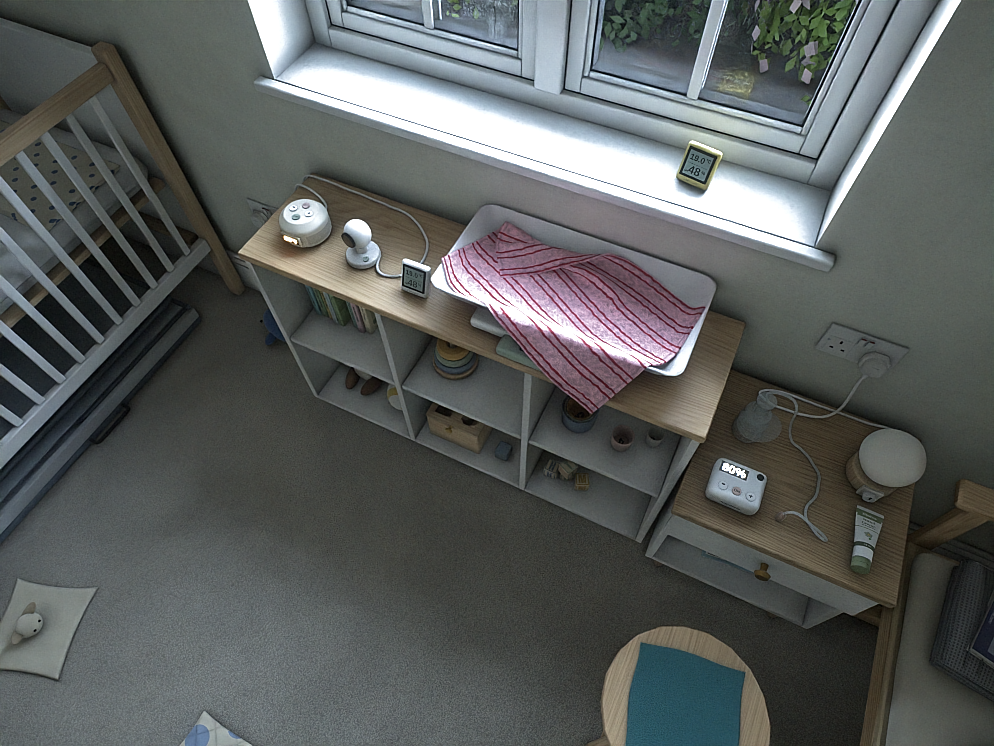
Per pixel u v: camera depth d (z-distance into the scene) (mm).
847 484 1328
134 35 1535
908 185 984
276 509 1890
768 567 1338
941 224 1009
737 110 1207
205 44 1447
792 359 1397
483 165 1355
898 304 1163
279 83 1425
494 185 1388
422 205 1552
